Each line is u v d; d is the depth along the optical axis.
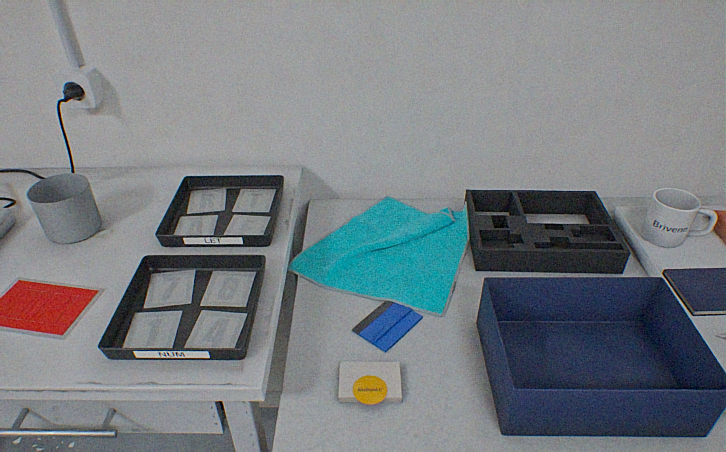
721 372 0.681
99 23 1.010
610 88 1.059
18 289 0.862
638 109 1.084
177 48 1.034
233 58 1.043
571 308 0.862
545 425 0.706
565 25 0.989
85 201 0.936
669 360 0.797
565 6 0.969
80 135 1.153
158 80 1.074
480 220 1.033
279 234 0.963
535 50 1.018
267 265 0.896
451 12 0.981
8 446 1.620
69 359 0.746
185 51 1.037
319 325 0.894
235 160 1.180
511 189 1.206
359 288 0.959
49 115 1.127
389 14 0.986
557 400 0.674
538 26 0.992
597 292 0.840
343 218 1.136
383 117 1.109
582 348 0.836
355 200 1.190
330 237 1.081
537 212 1.129
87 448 1.608
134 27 1.012
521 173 1.181
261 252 0.924
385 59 1.036
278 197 1.005
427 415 0.752
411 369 0.817
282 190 1.059
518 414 0.693
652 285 0.828
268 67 1.052
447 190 1.212
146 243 0.952
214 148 1.163
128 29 1.015
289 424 0.747
